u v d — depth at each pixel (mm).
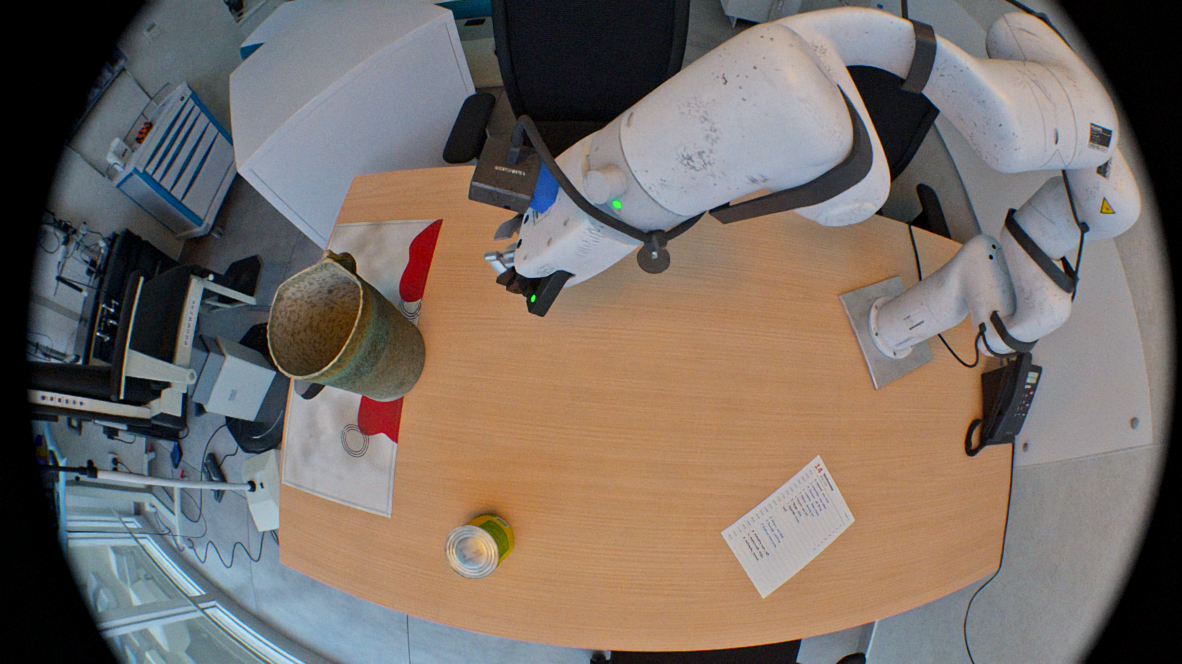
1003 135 116
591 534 557
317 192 787
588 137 254
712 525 559
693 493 572
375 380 502
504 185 235
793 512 560
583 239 237
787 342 633
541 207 265
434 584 529
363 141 788
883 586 515
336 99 631
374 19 668
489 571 449
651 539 554
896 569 522
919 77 154
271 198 676
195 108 971
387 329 485
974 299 372
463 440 591
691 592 531
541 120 1114
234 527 1169
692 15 2003
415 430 594
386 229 688
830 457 583
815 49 162
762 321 642
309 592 1127
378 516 555
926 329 505
